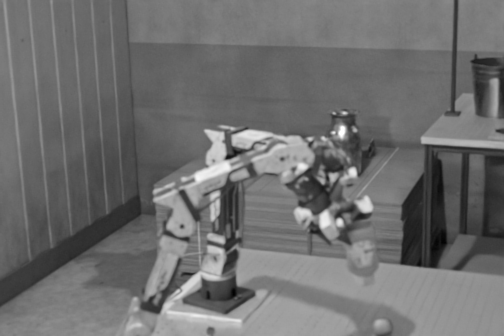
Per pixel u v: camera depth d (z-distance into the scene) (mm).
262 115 5153
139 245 5077
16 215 4402
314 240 4096
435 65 4738
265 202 4122
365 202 2121
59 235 4769
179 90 5295
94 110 5007
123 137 5332
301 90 5032
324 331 2272
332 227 1875
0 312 4259
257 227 4167
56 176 4703
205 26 5133
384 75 4847
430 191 3563
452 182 4869
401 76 4816
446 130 3601
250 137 2221
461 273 2607
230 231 2369
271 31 5004
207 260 2393
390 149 4806
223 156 2275
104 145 5120
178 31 5199
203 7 5107
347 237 1952
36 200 4550
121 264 4807
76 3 4748
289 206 4090
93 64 4962
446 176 4872
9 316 4214
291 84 5044
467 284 2530
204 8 5107
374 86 4881
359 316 2350
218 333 2277
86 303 4334
